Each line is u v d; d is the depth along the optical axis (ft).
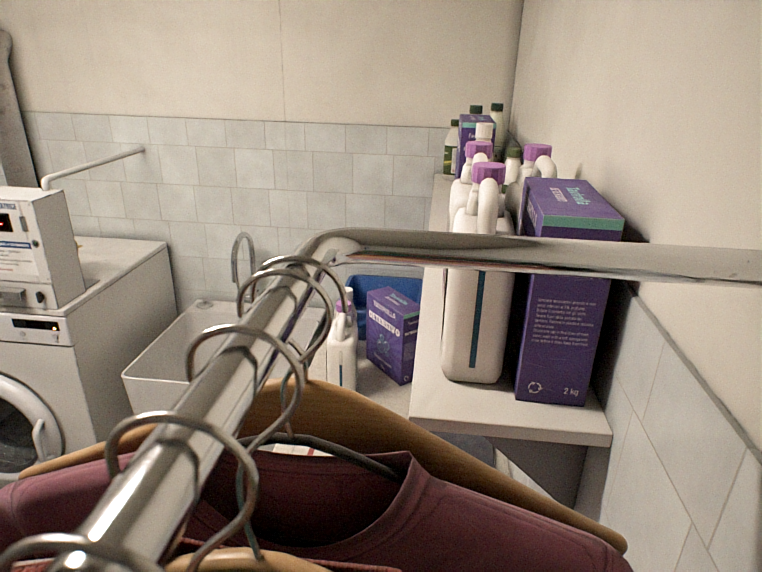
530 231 2.148
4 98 6.238
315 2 5.731
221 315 6.987
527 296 2.092
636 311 1.878
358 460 1.030
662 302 1.718
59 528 1.156
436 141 6.154
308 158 6.406
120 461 1.102
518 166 4.117
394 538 1.043
